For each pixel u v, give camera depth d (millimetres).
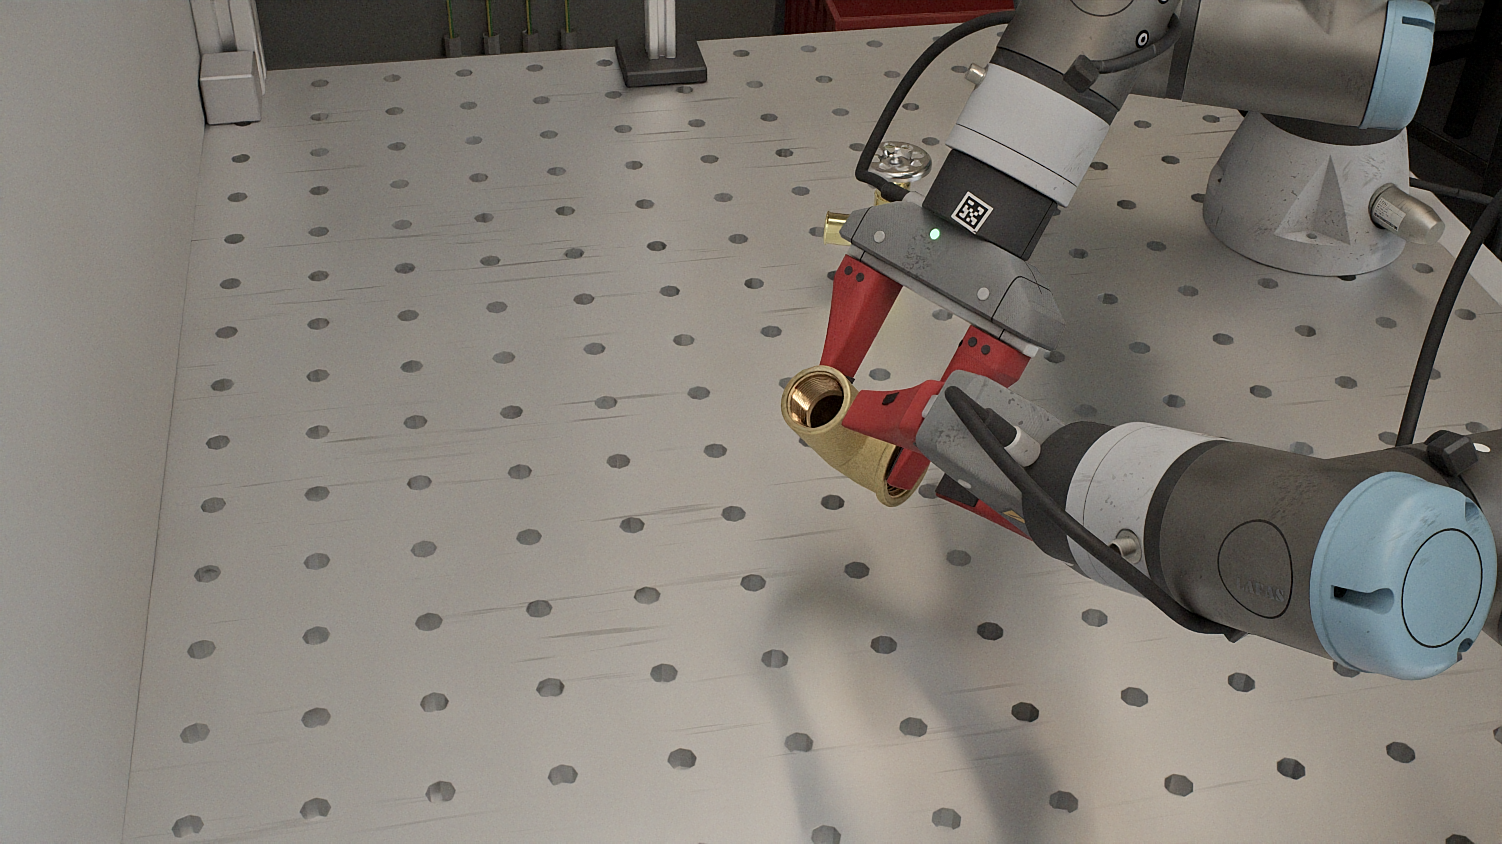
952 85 1260
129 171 883
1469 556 531
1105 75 753
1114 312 1027
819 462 909
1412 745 759
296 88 1239
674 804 726
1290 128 1039
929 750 752
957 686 782
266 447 912
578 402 948
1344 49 804
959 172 771
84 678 670
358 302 1022
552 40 2884
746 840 711
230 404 941
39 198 679
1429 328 641
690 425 933
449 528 863
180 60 1107
